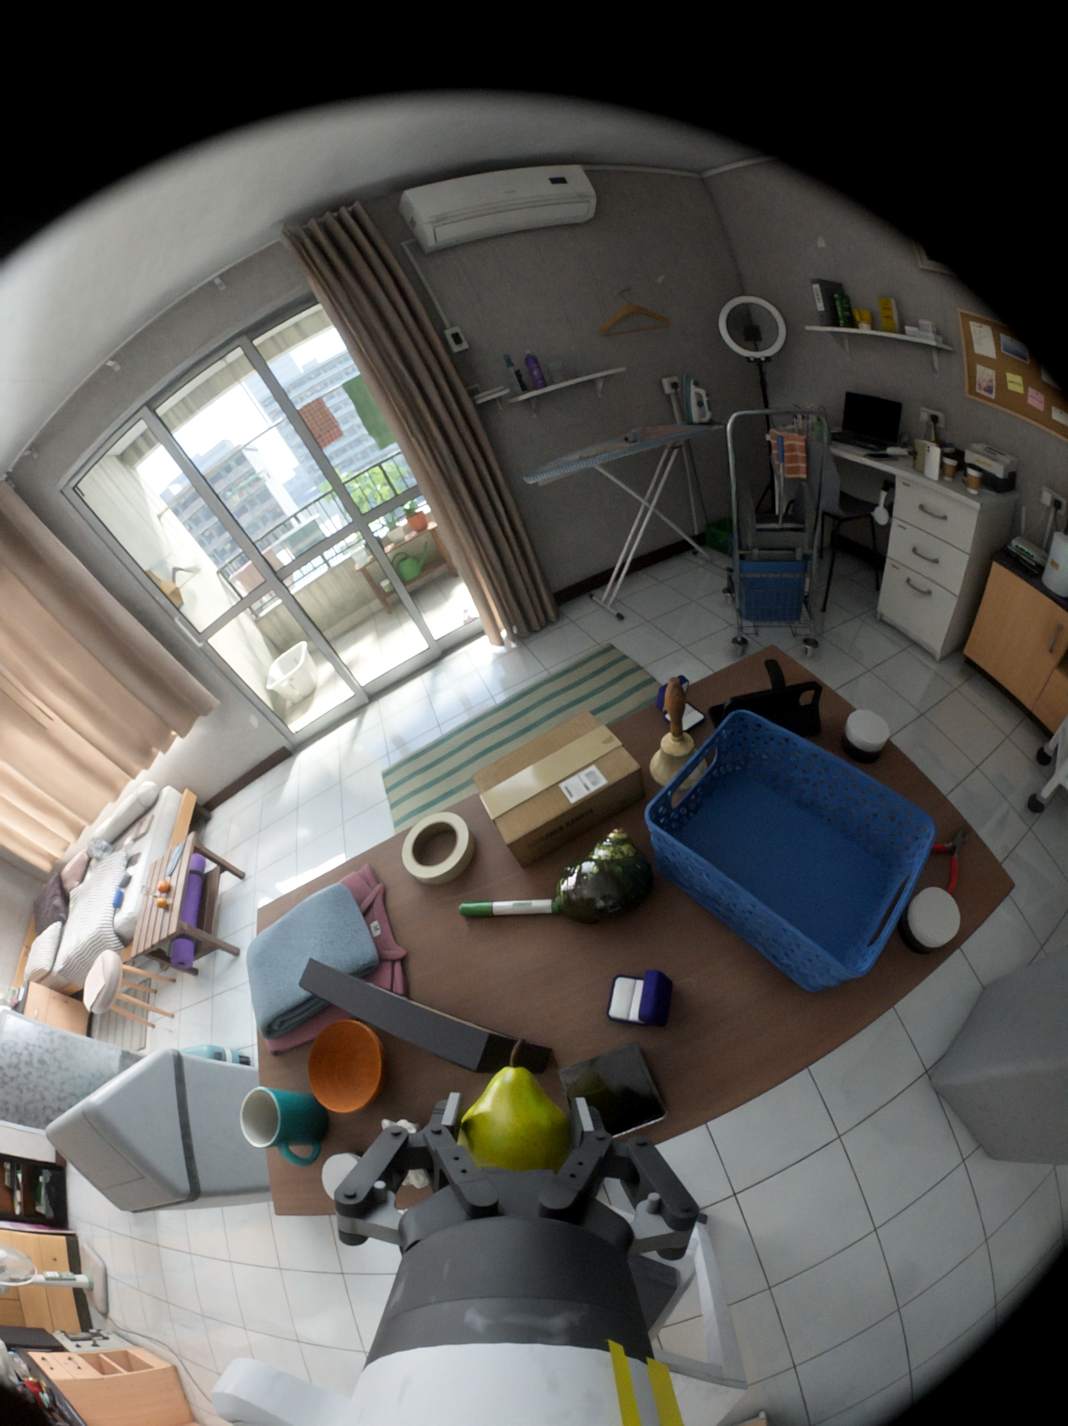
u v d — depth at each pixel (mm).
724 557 1944
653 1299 422
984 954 606
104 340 553
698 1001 391
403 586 2025
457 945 548
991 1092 340
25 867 2372
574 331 1110
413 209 505
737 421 1483
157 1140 588
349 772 2145
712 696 593
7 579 1067
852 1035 294
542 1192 115
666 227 595
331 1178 384
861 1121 607
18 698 1481
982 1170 326
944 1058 547
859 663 1243
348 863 716
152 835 2040
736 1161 708
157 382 867
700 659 1603
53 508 1031
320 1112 463
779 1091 755
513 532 1837
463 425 1289
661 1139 329
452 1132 172
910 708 1051
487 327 1070
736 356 1169
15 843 2044
